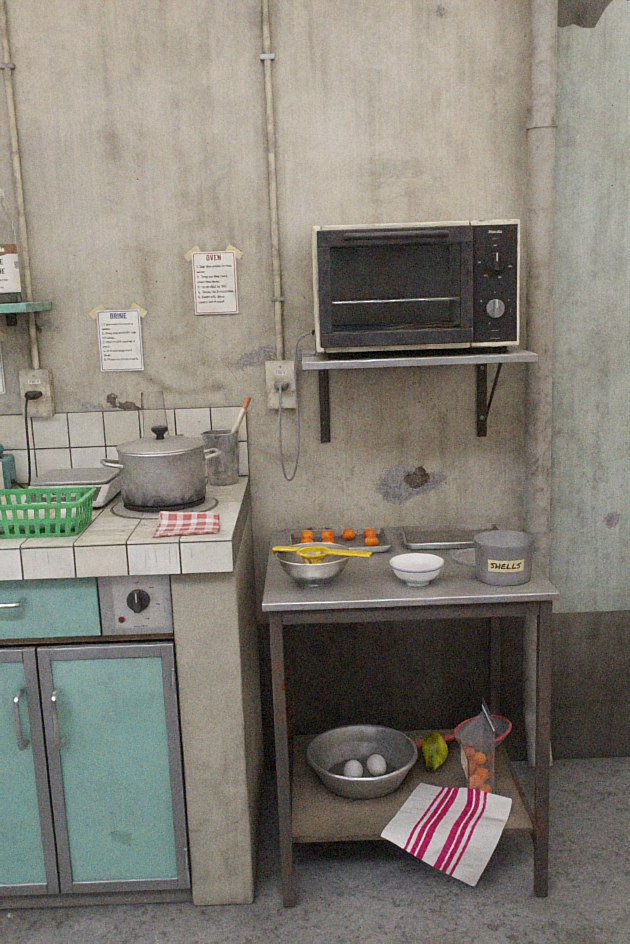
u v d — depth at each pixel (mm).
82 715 1858
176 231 2203
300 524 2350
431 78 2143
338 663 2427
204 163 2173
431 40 2126
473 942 1818
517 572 1840
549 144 2088
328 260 1876
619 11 2120
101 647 1825
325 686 2439
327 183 2186
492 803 2026
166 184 2182
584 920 1868
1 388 2266
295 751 2305
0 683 1842
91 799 1895
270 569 2009
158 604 1818
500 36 2127
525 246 2221
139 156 2168
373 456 2318
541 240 2129
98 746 1872
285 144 2167
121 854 1921
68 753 1874
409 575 1837
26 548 1760
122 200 2187
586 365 2280
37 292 2227
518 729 2471
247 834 1918
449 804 2046
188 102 2146
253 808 2037
